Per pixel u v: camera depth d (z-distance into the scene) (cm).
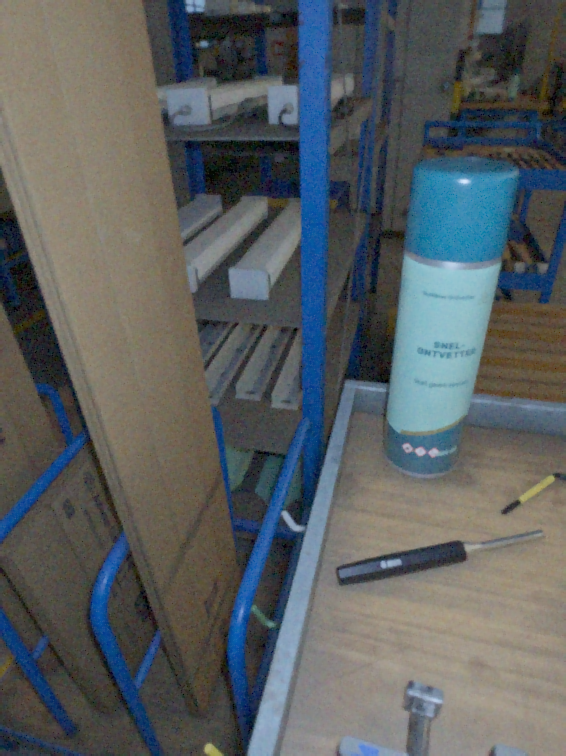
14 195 42.7
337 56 316.1
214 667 100.1
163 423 69.7
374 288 263.4
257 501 141.9
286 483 77.1
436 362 34.7
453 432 38.4
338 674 28.0
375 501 38.9
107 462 59.6
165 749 92.4
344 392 46.2
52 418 197.9
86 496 87.2
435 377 35.3
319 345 93.2
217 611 99.0
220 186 542.5
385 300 281.2
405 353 36.0
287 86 87.1
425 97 316.7
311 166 76.1
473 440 44.5
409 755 21.9
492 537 35.6
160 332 66.6
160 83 401.0
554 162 160.2
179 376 73.4
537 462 41.8
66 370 113.2
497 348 139.7
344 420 42.7
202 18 147.2
